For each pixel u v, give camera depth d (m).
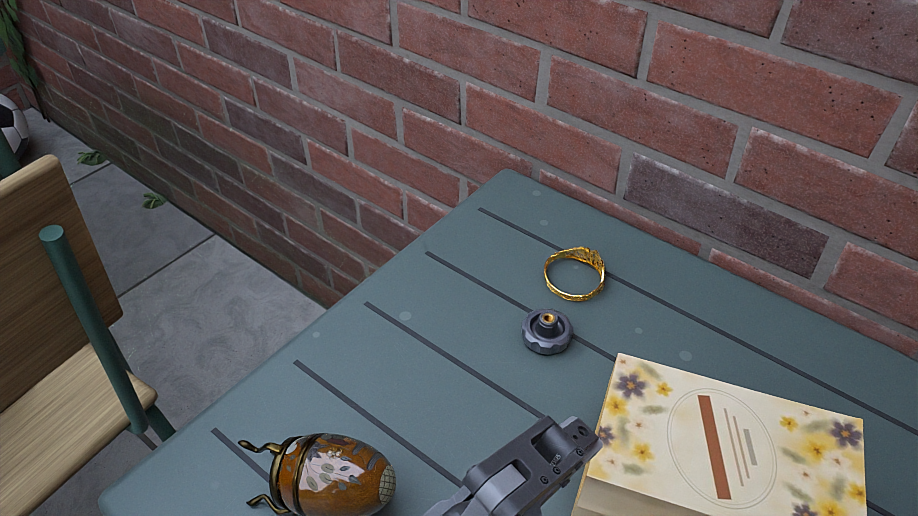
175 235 1.633
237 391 0.592
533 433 0.296
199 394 1.311
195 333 1.418
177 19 1.194
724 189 0.689
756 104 0.616
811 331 0.640
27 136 1.796
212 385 1.326
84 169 1.824
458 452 0.551
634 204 0.775
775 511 0.430
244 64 1.134
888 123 0.554
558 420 0.572
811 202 0.632
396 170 1.029
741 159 0.657
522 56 0.757
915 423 0.567
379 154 1.034
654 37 0.645
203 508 0.516
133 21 1.306
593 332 0.640
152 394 0.778
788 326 0.644
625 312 0.657
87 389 0.778
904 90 0.532
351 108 1.014
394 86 0.920
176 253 1.588
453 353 0.622
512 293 0.675
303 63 1.028
